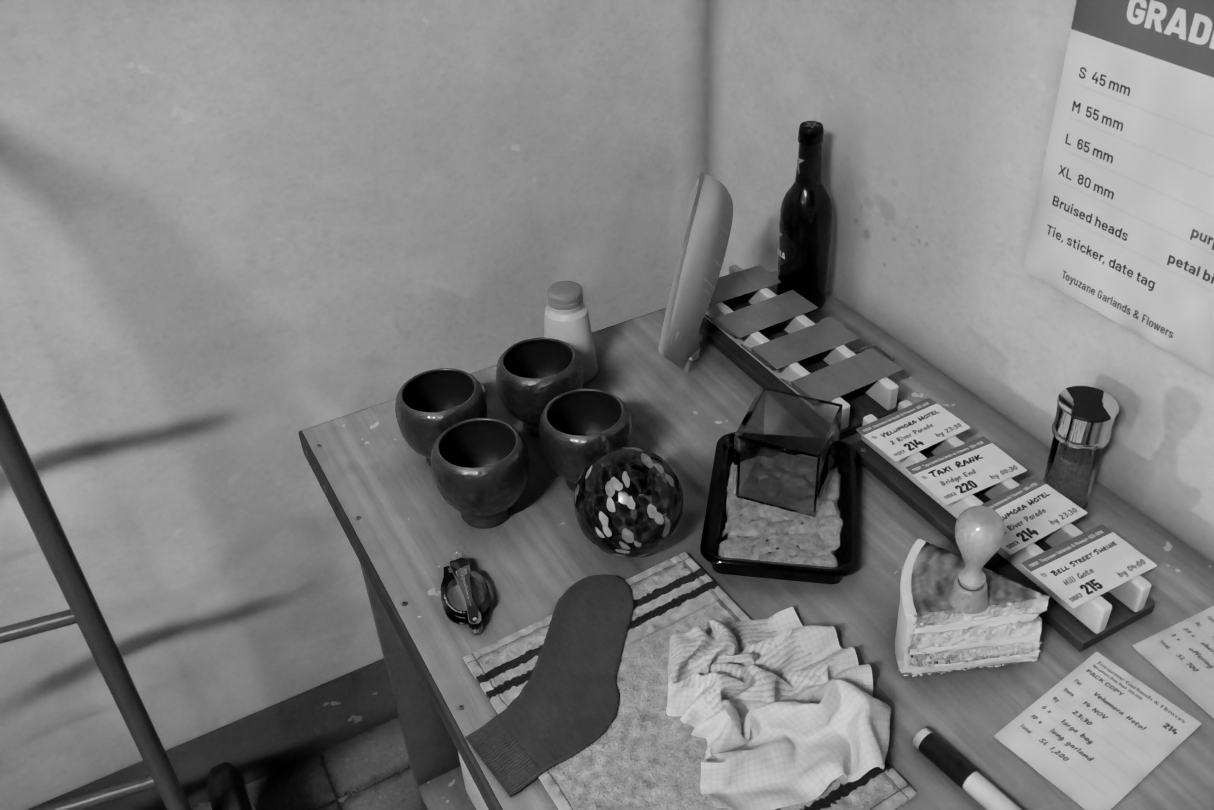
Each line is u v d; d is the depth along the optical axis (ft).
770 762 2.681
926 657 2.883
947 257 3.820
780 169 4.547
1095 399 3.247
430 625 3.152
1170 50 2.808
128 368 4.198
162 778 4.282
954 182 3.673
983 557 2.639
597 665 2.982
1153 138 2.933
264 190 4.106
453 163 4.426
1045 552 3.081
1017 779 2.673
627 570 3.292
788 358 3.895
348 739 5.807
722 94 4.753
